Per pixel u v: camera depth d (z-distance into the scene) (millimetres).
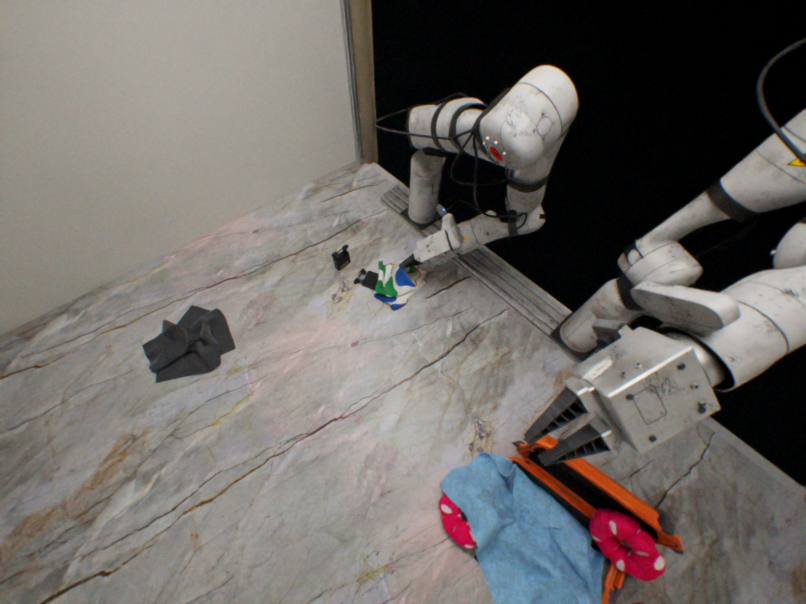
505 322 864
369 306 880
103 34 595
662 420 281
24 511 620
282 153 996
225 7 684
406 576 583
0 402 724
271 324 844
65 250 780
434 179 863
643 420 280
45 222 720
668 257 522
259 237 1002
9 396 732
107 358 784
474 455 691
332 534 612
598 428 310
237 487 649
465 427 720
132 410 722
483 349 821
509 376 785
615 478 674
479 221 731
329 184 1142
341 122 1064
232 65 760
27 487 640
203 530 611
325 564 589
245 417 720
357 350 812
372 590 571
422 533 617
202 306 868
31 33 541
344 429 712
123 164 745
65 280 824
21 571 573
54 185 688
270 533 611
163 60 673
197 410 726
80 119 649
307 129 999
